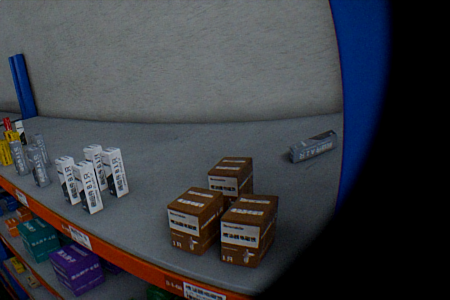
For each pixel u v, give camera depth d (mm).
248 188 273
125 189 431
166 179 438
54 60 1288
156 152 581
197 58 683
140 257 259
